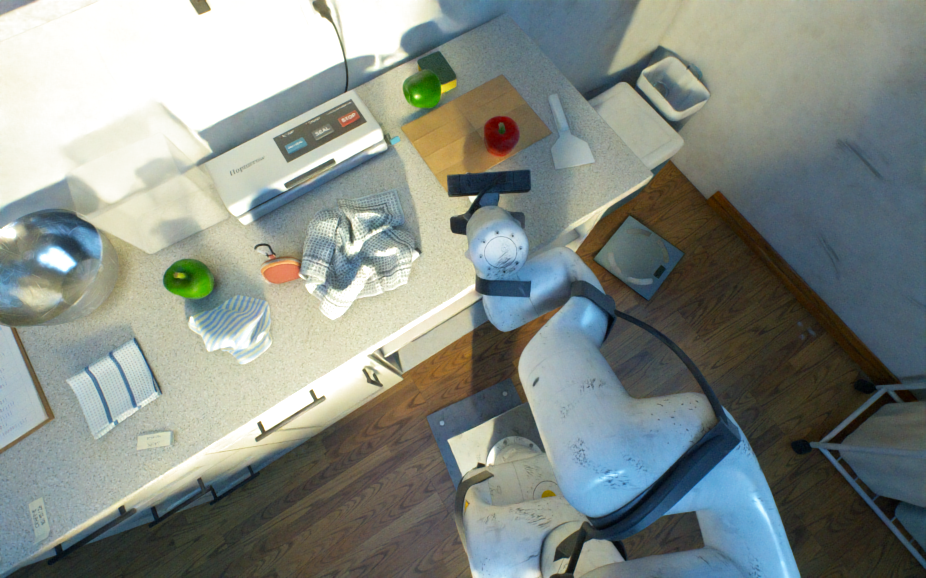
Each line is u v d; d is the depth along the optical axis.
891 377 1.575
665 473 0.268
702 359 1.686
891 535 1.487
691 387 1.653
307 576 1.473
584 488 0.277
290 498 1.550
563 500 0.469
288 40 0.826
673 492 0.265
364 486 1.559
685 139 1.834
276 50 0.829
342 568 1.479
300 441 1.451
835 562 1.464
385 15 0.898
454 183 0.586
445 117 0.960
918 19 1.032
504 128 0.856
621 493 0.270
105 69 0.694
